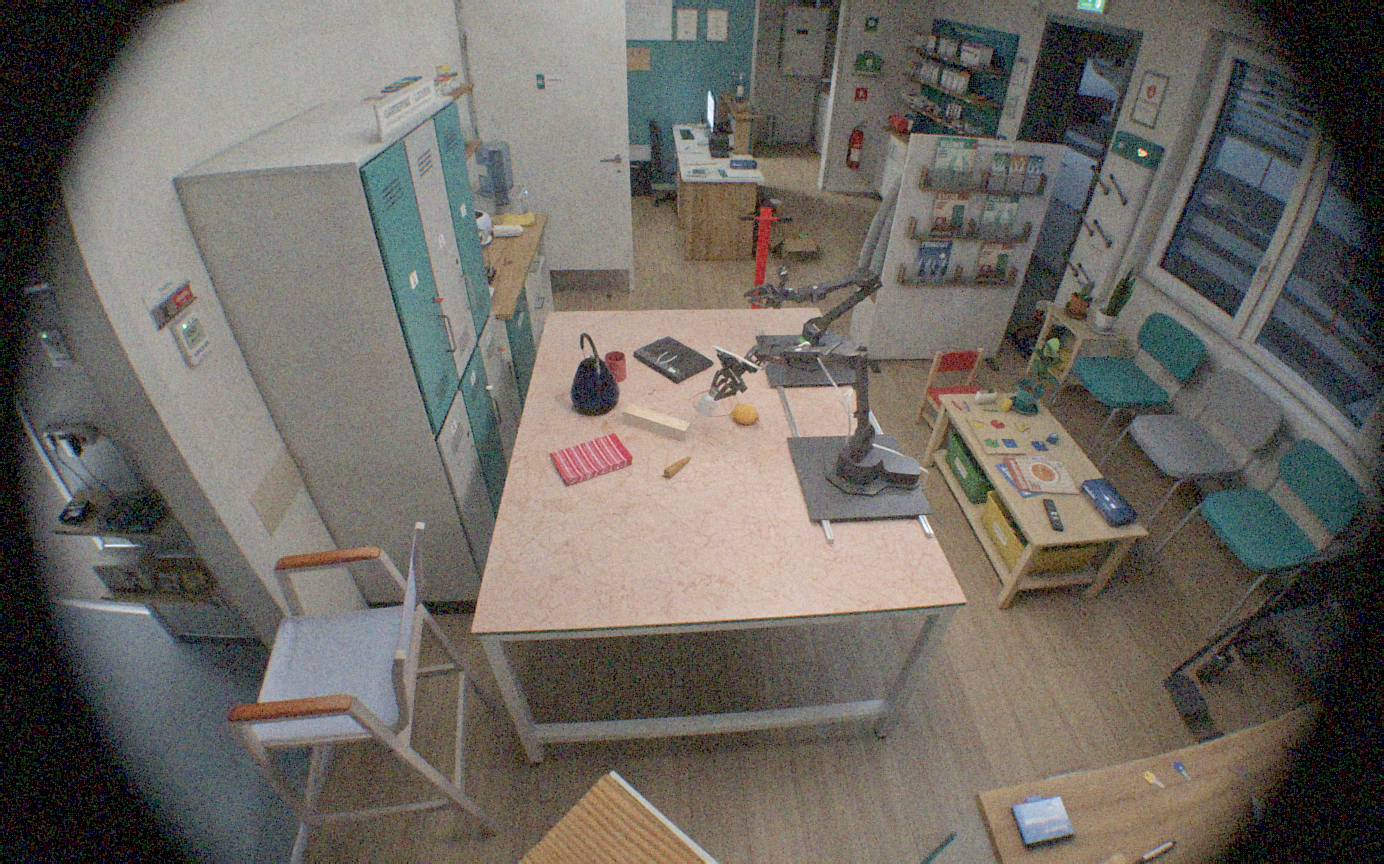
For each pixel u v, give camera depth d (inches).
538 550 65.61
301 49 73.58
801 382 91.70
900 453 79.06
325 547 81.58
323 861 65.53
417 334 67.81
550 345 100.01
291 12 70.04
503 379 107.99
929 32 244.80
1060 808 42.95
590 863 44.09
